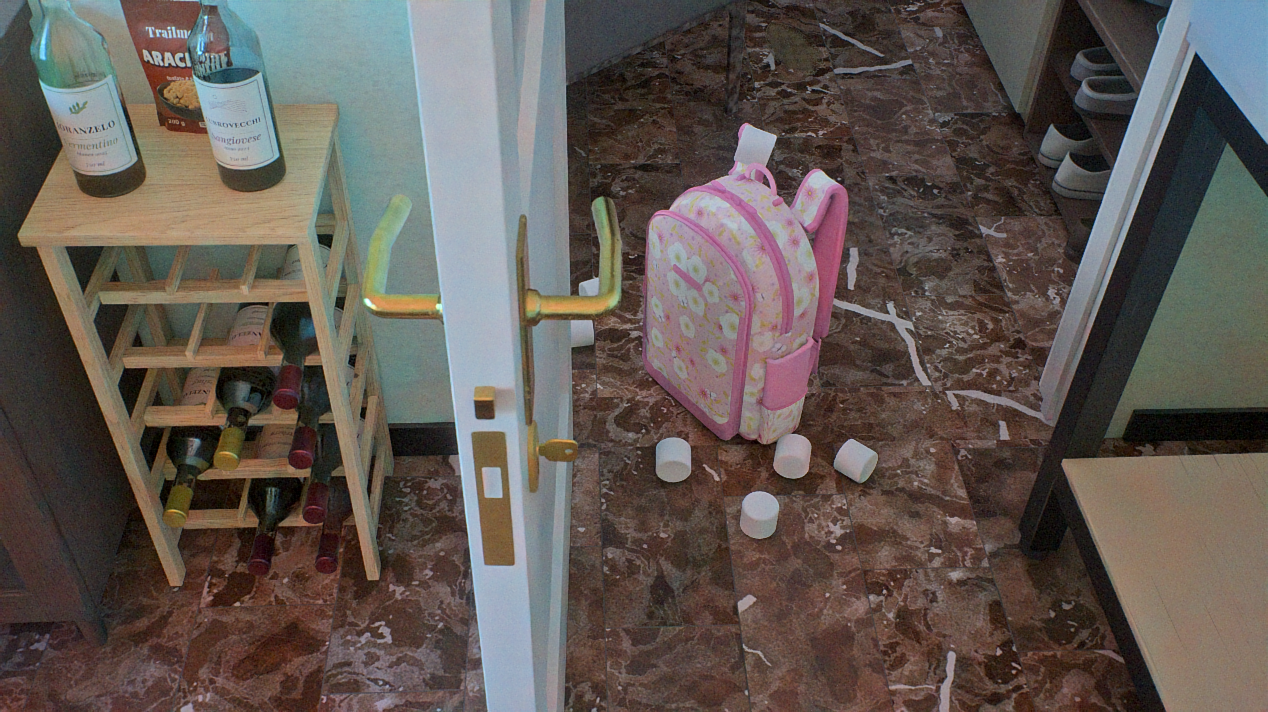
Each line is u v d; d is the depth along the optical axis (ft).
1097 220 6.443
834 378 7.300
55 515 5.093
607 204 2.863
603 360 7.375
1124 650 5.245
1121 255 5.162
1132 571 5.350
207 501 6.533
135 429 5.563
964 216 8.485
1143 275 5.065
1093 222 7.817
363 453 5.975
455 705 5.685
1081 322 6.574
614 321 7.631
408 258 5.894
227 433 5.337
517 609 3.018
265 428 6.296
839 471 6.716
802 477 6.731
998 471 6.792
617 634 5.978
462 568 6.245
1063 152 8.479
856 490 6.671
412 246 5.845
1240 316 6.398
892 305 7.791
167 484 6.613
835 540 6.421
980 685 5.816
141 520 6.434
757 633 5.998
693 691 5.760
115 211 4.669
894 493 6.661
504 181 2.176
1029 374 7.357
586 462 6.780
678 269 6.406
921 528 6.490
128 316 5.562
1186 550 5.439
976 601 6.161
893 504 6.605
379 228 2.756
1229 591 5.285
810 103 9.503
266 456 6.121
